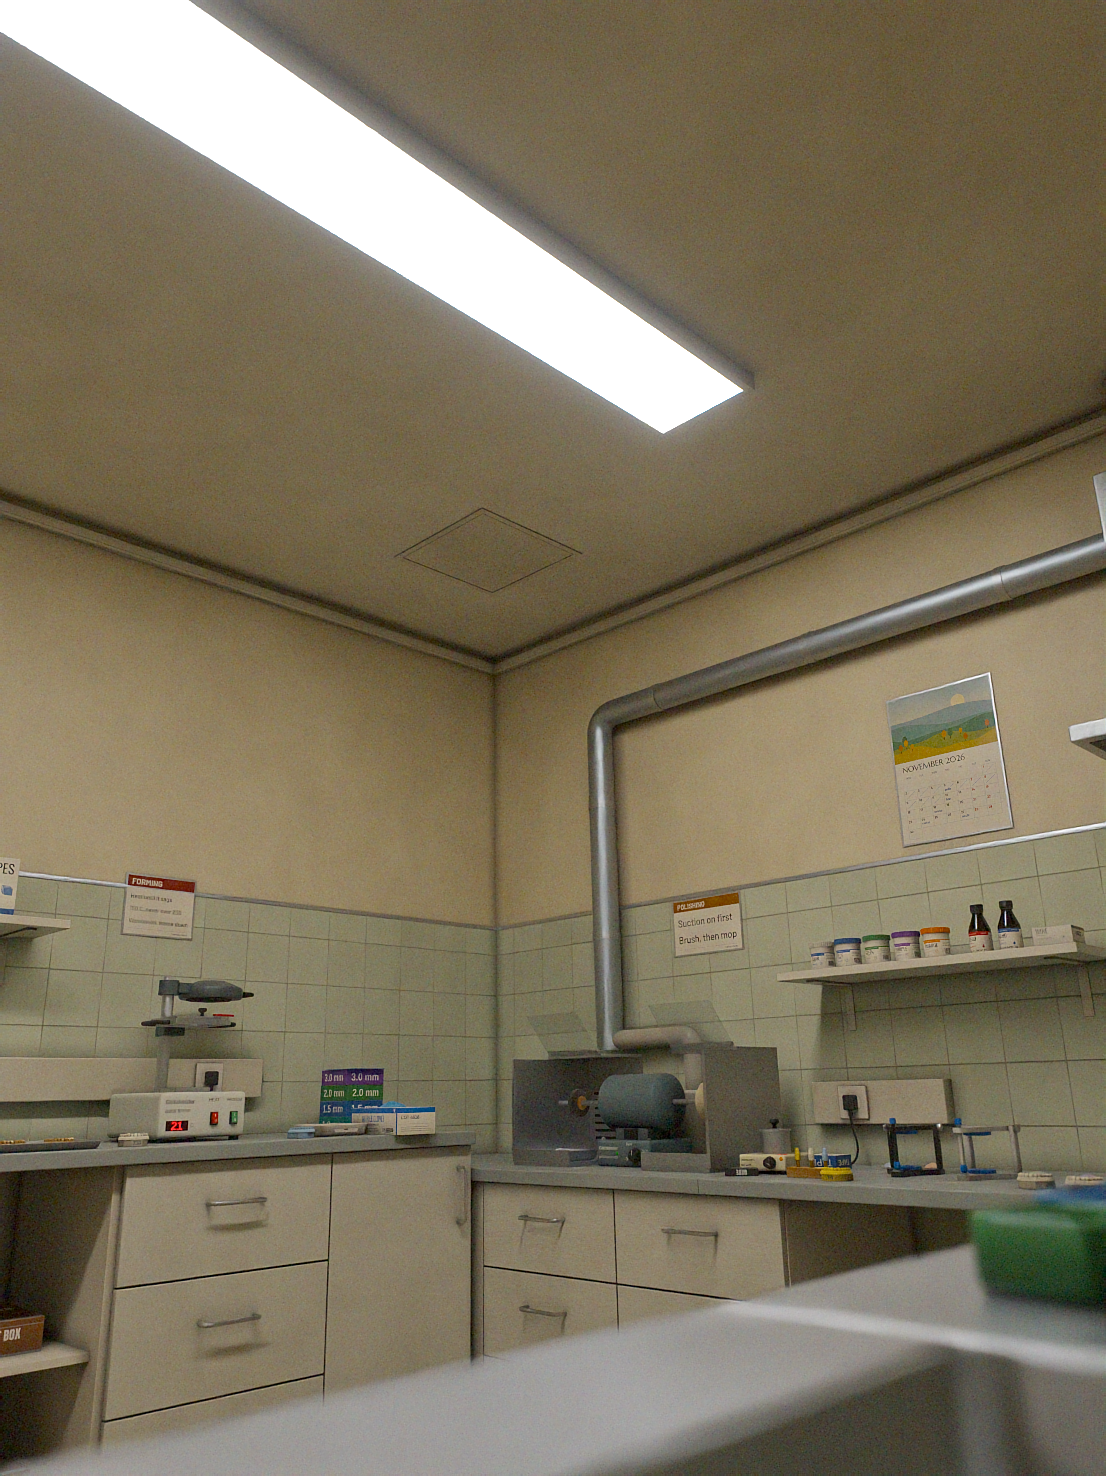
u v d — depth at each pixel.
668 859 3.685
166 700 3.463
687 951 3.547
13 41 1.812
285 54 1.849
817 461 3.154
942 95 1.997
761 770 3.489
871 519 3.358
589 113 2.019
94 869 3.181
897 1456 0.394
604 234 2.304
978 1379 0.431
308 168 2.072
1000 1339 0.445
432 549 3.610
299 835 3.695
